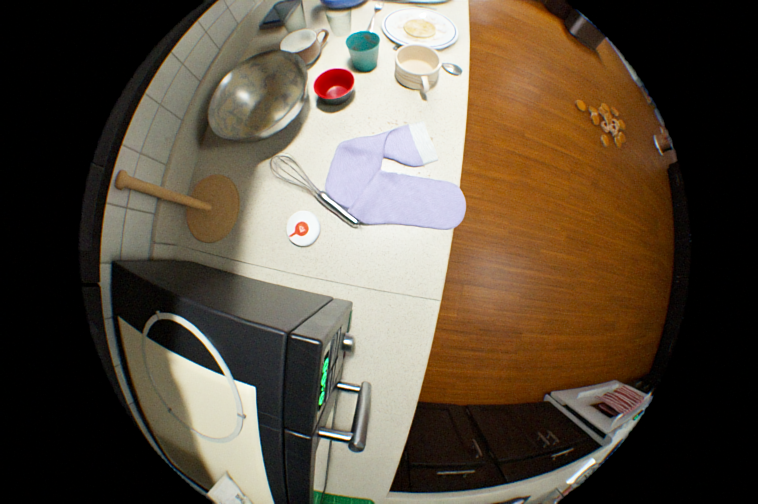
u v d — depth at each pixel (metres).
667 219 1.493
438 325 1.471
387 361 0.562
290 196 0.573
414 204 0.567
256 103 0.580
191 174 0.571
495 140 1.506
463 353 1.465
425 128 0.573
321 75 0.527
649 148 1.517
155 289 0.268
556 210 1.492
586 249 1.484
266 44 0.589
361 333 0.564
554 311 1.472
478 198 1.494
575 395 1.255
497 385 1.457
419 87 0.570
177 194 0.421
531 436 0.926
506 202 1.493
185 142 0.506
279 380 0.265
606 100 1.528
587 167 1.503
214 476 0.256
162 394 0.262
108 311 0.300
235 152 0.577
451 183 0.570
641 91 1.556
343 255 0.569
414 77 0.528
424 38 0.582
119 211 0.336
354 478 0.549
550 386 1.454
